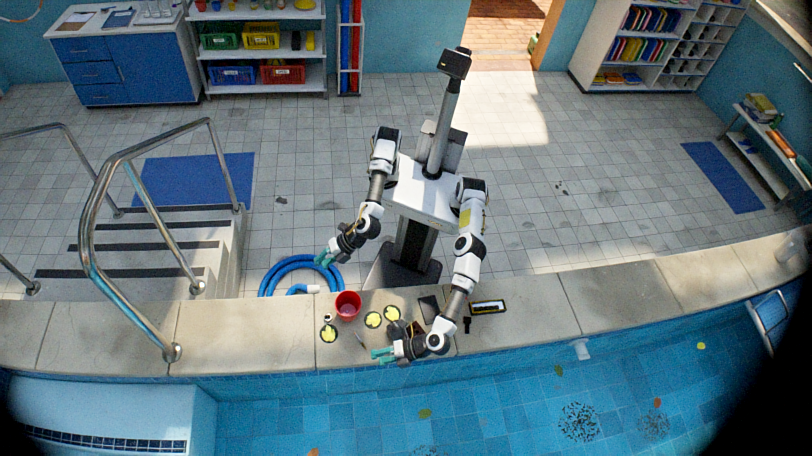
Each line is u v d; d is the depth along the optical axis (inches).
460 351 58.93
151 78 132.30
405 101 154.99
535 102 159.73
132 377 56.64
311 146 134.33
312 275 101.38
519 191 125.64
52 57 143.54
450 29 156.56
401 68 167.34
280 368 55.67
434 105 154.29
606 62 155.10
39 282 67.08
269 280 98.74
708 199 127.21
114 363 53.56
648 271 69.89
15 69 144.37
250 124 140.28
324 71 143.25
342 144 135.91
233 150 130.84
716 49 157.41
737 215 122.49
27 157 122.20
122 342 55.88
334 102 151.90
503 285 67.12
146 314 59.40
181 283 70.36
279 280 99.81
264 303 62.49
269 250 105.66
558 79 172.94
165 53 126.32
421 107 152.93
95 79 129.49
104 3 131.18
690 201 126.20
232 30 139.52
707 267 70.68
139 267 71.86
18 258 96.65
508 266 106.41
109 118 138.11
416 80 165.51
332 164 129.06
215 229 94.06
